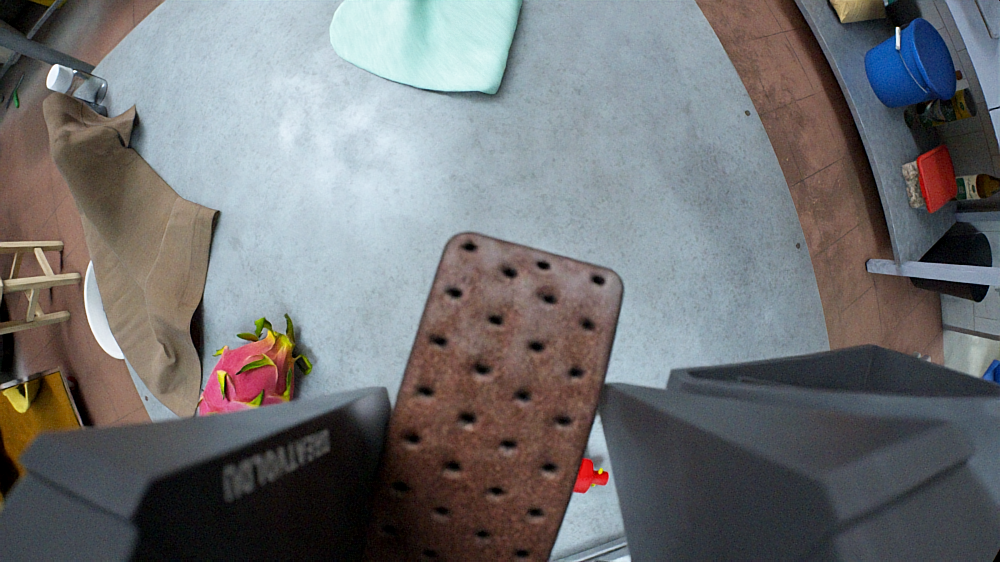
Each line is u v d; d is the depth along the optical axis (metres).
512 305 0.105
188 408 0.327
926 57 0.618
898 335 1.135
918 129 0.878
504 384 0.100
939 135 0.889
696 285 0.320
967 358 1.147
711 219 0.316
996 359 1.150
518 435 0.098
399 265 0.319
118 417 1.170
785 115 1.081
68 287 1.131
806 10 0.861
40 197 1.101
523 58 0.307
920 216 0.902
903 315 1.129
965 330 0.986
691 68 0.306
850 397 0.062
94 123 0.275
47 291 1.134
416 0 0.288
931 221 0.902
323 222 0.317
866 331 1.133
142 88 0.306
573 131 0.312
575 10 0.303
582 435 0.100
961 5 0.371
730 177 0.313
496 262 0.107
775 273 0.319
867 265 1.097
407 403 0.097
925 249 0.910
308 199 0.316
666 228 0.317
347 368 0.326
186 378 0.326
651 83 0.308
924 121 0.848
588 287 0.109
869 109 0.879
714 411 0.060
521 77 0.308
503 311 0.105
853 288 1.122
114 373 1.155
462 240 0.108
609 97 0.309
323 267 0.320
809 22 0.880
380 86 0.309
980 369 1.153
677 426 0.059
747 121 0.309
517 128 0.312
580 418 0.101
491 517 0.092
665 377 0.325
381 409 0.108
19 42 0.188
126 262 0.309
